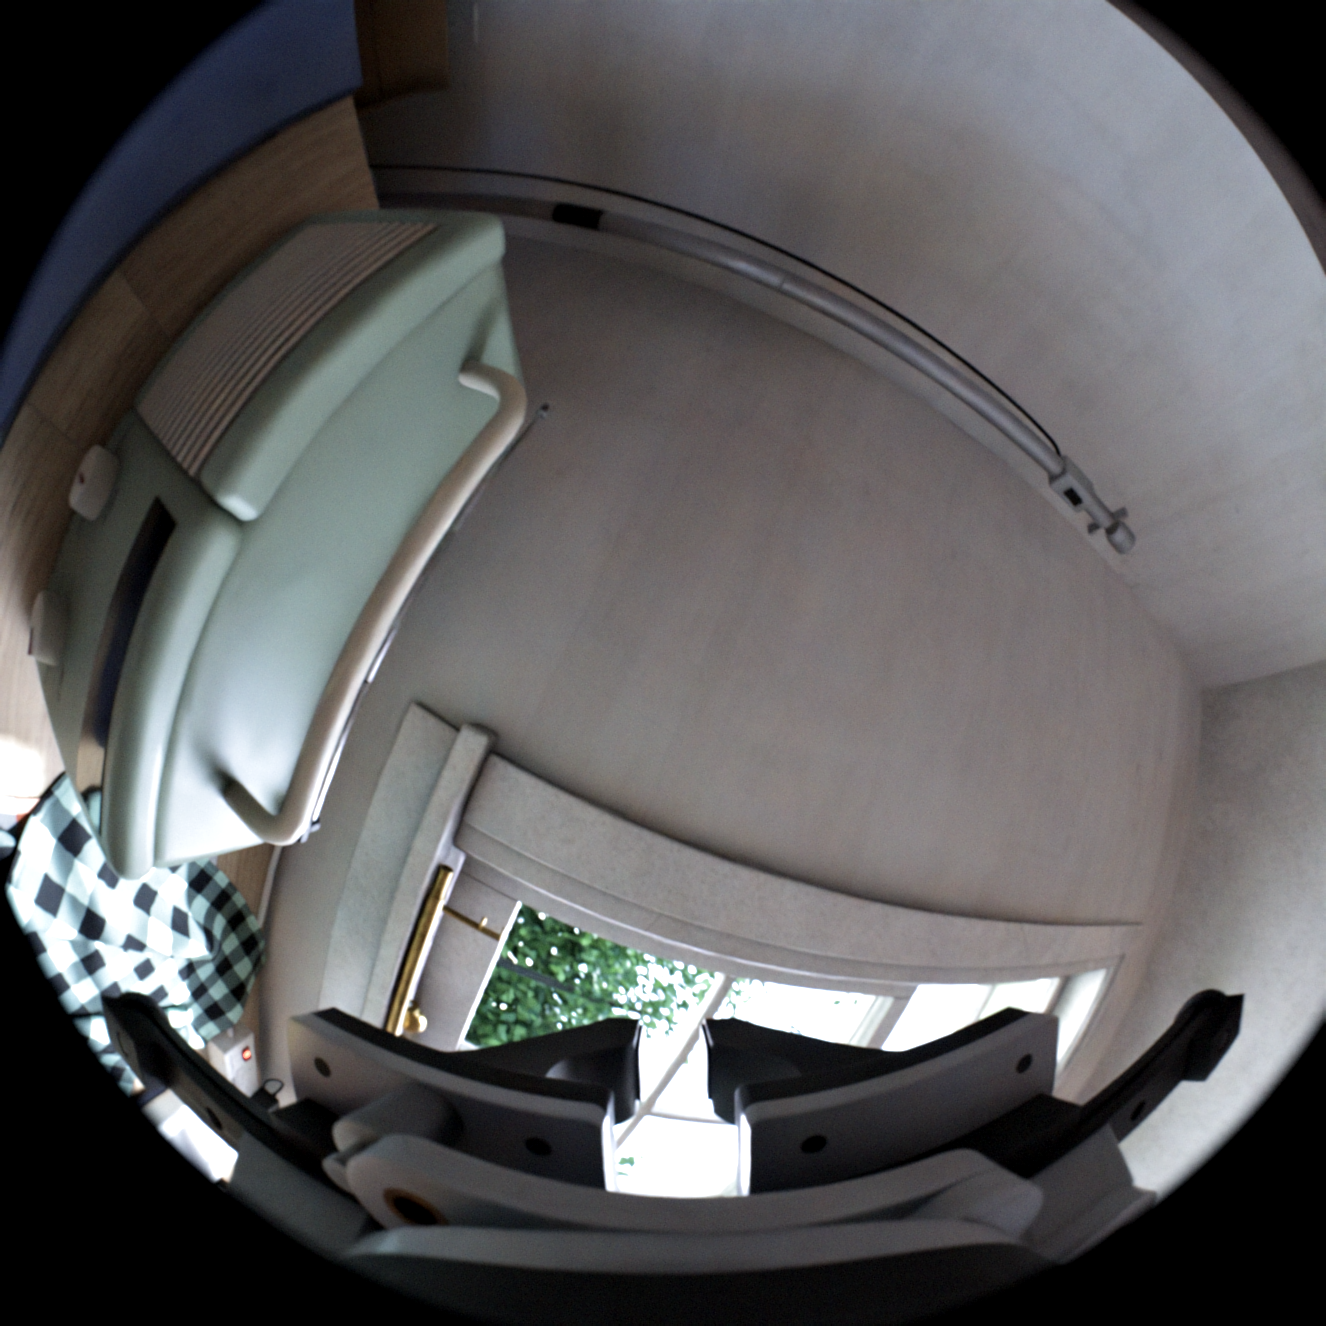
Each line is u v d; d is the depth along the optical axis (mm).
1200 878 370
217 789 64
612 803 328
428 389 110
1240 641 410
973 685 423
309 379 64
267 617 80
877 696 396
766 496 429
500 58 177
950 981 315
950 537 470
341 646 120
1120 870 408
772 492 432
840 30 118
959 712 411
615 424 420
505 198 288
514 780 302
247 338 61
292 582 86
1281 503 191
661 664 366
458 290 95
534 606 358
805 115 232
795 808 354
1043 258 254
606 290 478
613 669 357
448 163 348
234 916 146
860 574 428
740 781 352
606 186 385
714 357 472
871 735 385
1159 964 337
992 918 347
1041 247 245
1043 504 542
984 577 467
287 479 72
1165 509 392
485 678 334
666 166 341
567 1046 51
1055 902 373
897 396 521
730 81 212
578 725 340
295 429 67
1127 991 343
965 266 322
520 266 470
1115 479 427
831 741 376
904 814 370
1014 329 355
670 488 411
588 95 247
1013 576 481
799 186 322
